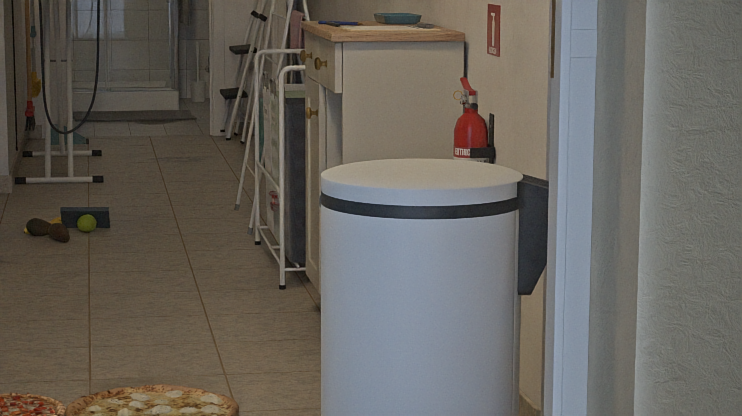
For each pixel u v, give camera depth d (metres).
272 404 3.880
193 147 8.623
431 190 2.645
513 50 3.740
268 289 5.148
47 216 6.474
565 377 2.001
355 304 2.716
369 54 4.132
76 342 4.465
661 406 1.842
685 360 1.838
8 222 6.335
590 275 1.986
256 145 5.832
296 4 7.610
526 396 3.682
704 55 1.784
